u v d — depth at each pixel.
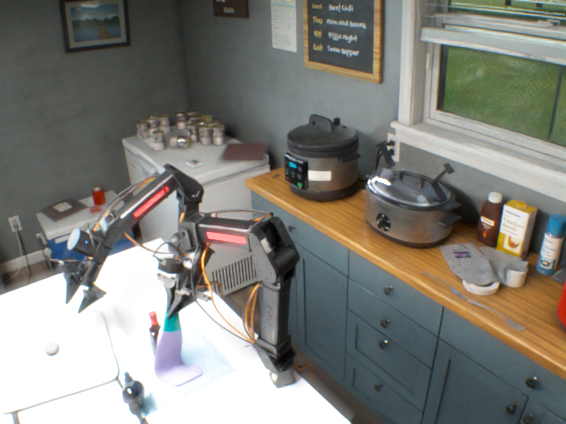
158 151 2.878
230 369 1.250
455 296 1.428
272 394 1.170
